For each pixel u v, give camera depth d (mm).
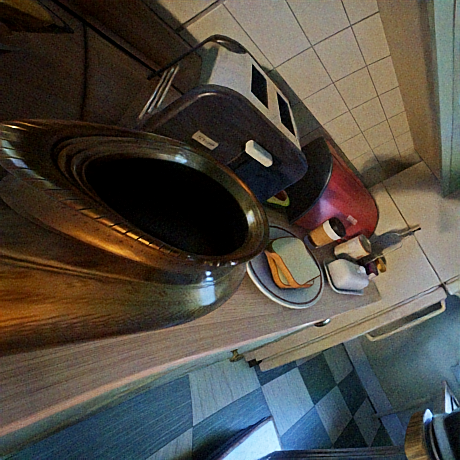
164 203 171
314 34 360
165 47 290
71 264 79
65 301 79
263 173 259
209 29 297
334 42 390
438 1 195
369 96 573
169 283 106
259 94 263
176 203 179
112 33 270
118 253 88
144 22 272
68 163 76
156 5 272
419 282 814
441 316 1694
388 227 899
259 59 358
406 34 338
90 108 192
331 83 486
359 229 726
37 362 111
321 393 1209
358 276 554
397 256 859
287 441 821
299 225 512
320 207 504
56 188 67
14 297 74
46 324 78
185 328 169
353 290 590
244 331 230
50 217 79
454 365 1573
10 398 105
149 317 99
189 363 320
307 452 601
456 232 831
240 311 240
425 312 1729
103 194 137
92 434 485
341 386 1417
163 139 111
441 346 1633
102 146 87
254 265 291
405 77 491
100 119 192
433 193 894
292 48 367
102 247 84
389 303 818
